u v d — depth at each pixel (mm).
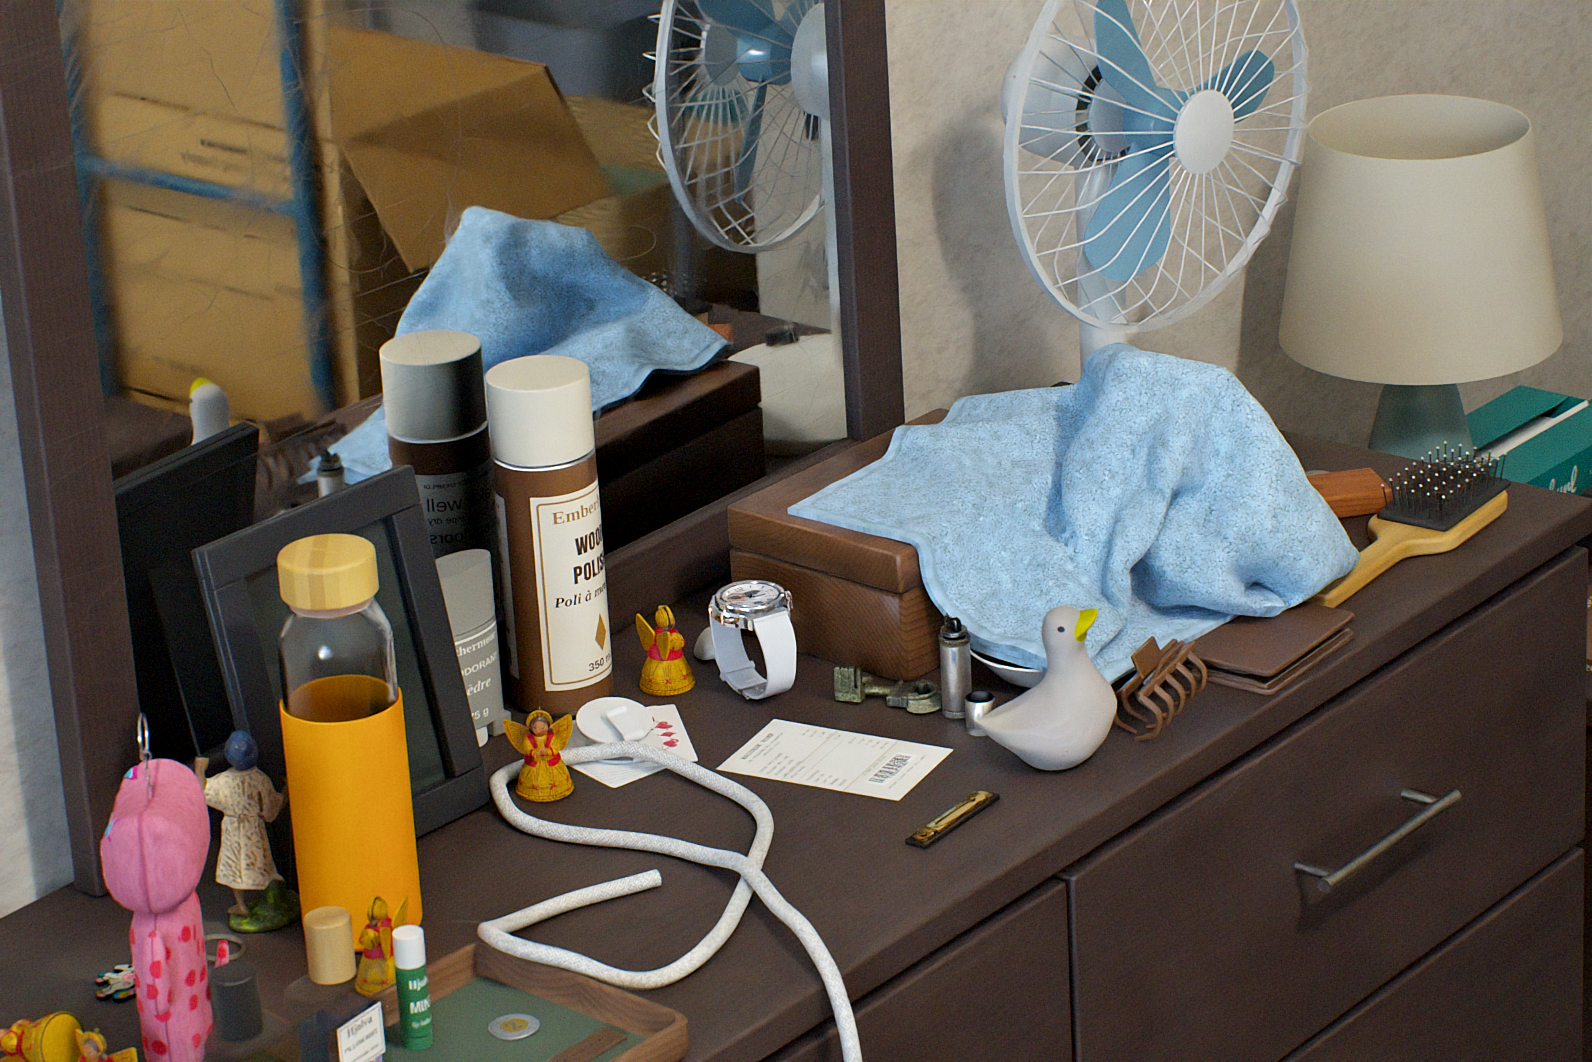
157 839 2401
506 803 2745
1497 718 3088
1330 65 3659
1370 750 2961
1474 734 3067
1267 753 2862
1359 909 2992
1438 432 3524
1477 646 3046
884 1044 2593
